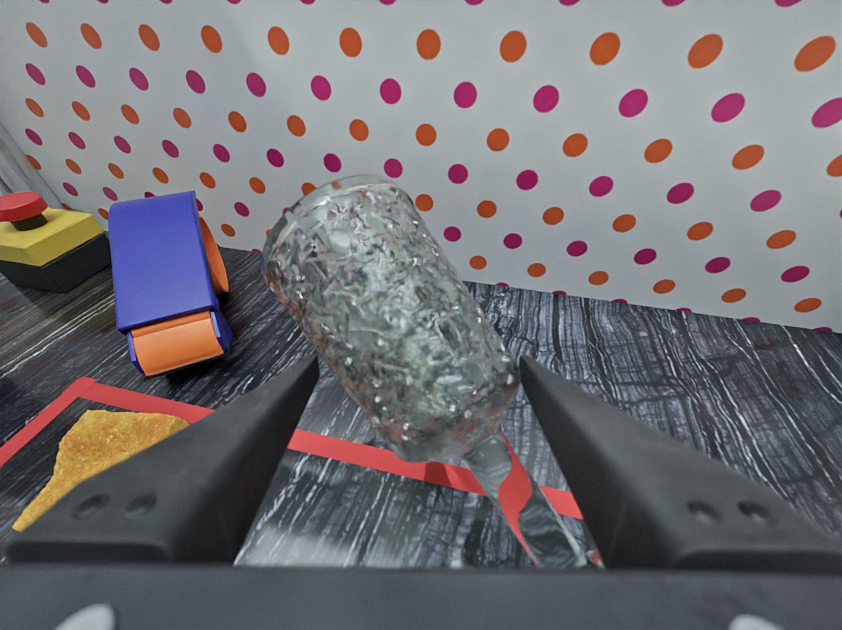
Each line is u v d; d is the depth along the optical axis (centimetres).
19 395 24.9
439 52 23.1
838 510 19.4
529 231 30.2
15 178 37.0
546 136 25.0
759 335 29.6
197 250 26.3
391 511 19.3
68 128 33.9
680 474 6.4
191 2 24.4
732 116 21.9
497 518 19.0
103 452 19.7
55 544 5.3
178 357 23.8
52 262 32.1
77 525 5.5
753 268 27.9
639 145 24.0
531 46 21.8
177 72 27.9
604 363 27.3
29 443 22.2
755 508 5.6
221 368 26.8
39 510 17.6
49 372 26.4
